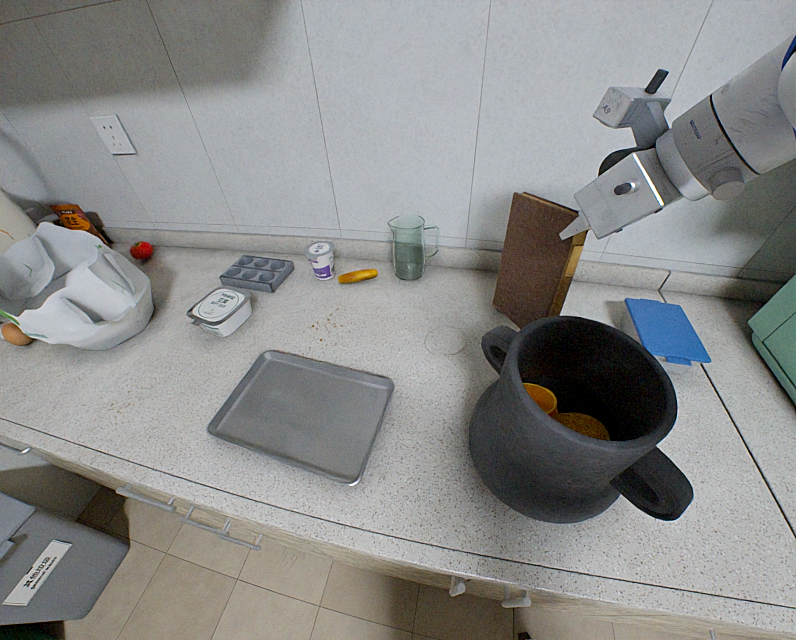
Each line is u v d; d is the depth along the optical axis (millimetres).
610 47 415
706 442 409
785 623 269
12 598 677
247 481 400
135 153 695
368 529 357
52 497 990
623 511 355
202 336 599
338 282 707
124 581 936
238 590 926
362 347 566
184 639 836
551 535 343
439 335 581
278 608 894
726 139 197
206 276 750
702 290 630
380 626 860
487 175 586
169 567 968
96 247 611
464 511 368
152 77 567
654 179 226
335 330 599
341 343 575
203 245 842
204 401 491
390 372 525
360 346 568
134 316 567
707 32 379
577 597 307
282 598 912
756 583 294
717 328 566
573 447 241
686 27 381
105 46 540
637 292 651
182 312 655
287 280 721
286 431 449
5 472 861
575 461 252
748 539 323
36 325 473
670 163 232
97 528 1050
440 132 549
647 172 224
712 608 283
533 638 776
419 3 426
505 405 301
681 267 621
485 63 462
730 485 366
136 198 792
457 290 672
